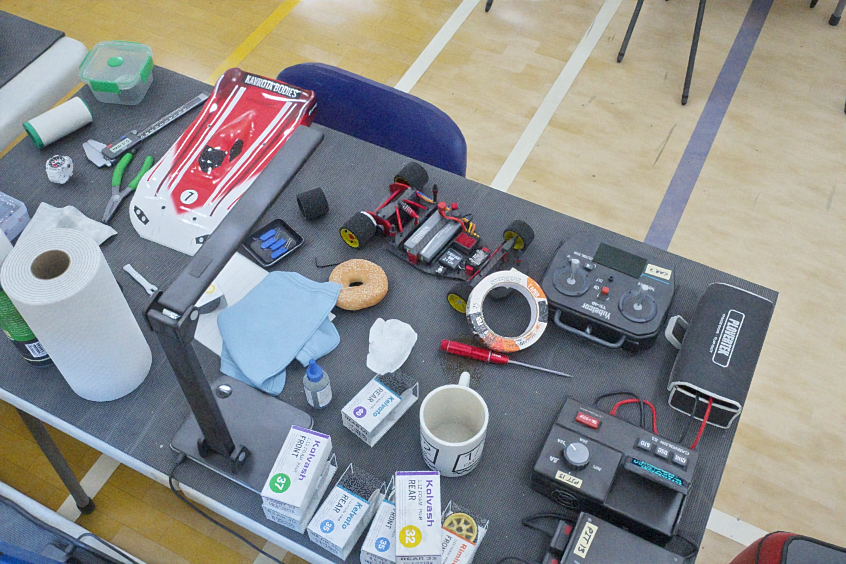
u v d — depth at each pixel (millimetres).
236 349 1130
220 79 1393
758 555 1442
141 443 1073
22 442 1884
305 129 931
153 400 1110
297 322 1162
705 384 1050
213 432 980
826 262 2196
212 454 1049
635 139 2469
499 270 1234
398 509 900
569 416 1041
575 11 2839
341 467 1054
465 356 1140
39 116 1371
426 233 1252
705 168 2399
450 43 2735
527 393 1118
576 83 2618
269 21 2801
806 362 2014
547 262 1250
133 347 1076
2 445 1880
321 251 1262
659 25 2794
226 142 1305
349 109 1463
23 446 1879
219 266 830
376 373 1136
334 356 1152
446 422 1082
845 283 2155
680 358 1081
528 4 2862
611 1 2871
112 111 1446
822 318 2090
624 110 2544
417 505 903
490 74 2643
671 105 2558
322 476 1041
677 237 2246
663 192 2343
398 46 2725
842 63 2678
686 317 1191
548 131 2489
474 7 2851
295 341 1146
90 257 964
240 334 1140
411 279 1231
